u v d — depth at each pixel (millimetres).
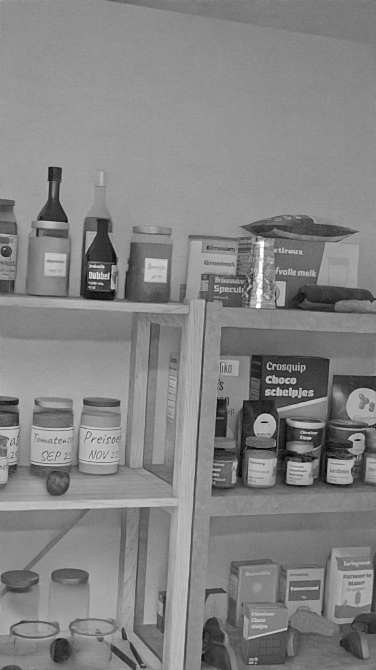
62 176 2449
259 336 2674
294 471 2364
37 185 2428
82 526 2532
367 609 2717
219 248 2441
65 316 2477
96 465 2375
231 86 2594
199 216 2587
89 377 2511
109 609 2575
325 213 2720
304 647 2493
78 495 2154
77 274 2481
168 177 2549
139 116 2509
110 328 2522
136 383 2496
